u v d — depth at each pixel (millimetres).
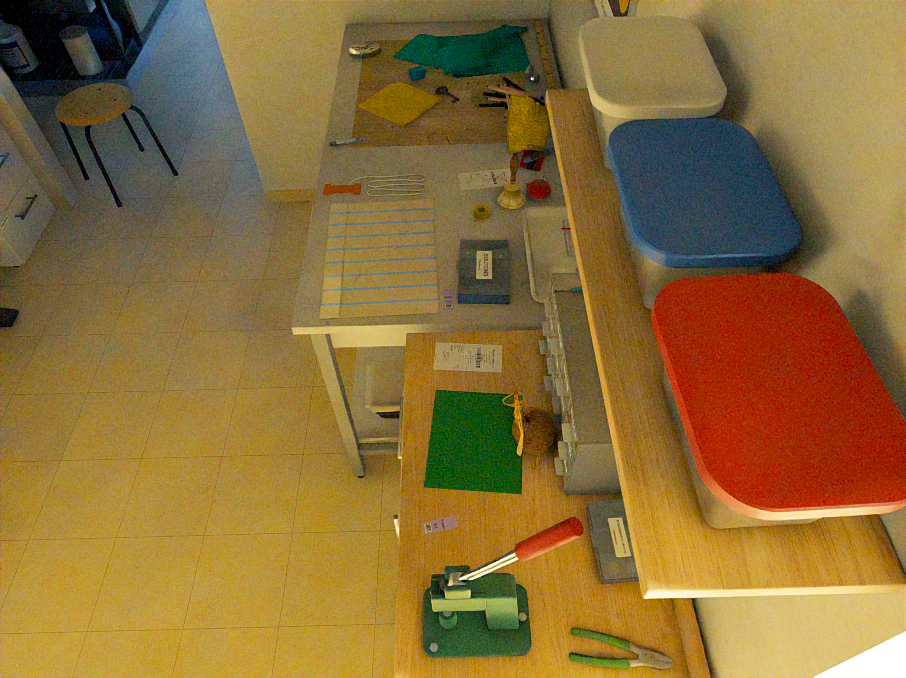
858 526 617
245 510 2248
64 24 3869
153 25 4404
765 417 548
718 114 977
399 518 1280
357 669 1927
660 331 608
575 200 923
